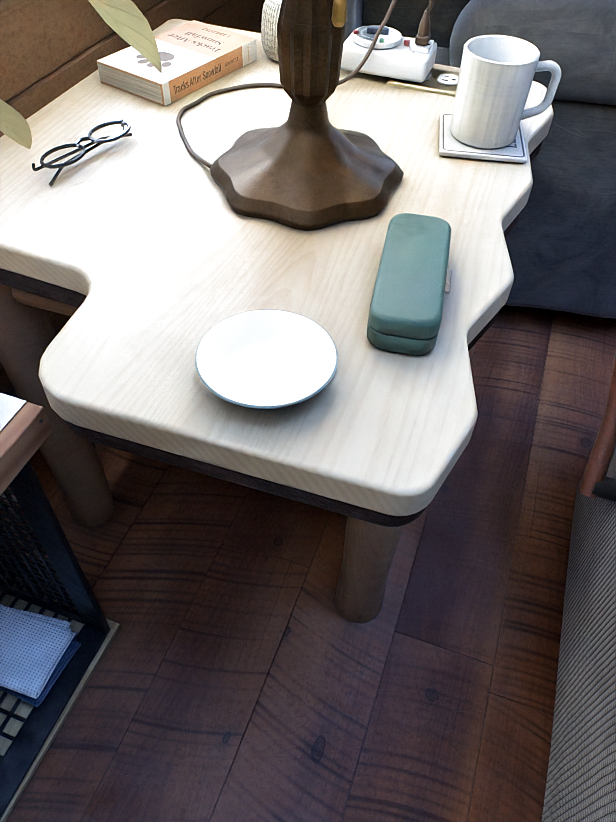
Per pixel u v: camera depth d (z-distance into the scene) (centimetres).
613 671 65.6
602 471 79.3
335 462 46.9
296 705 91.8
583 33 100.2
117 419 49.7
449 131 79.0
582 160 113.6
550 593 104.0
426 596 103.1
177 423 48.9
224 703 91.7
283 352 53.0
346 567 90.8
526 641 98.7
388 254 57.2
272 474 48.5
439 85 88.2
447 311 58.2
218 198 69.3
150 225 65.7
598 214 120.3
